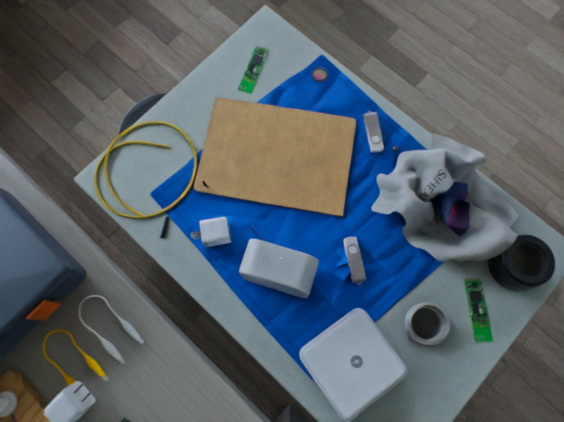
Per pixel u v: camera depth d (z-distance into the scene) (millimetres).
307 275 529
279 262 530
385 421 565
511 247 579
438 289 608
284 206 637
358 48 1516
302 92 689
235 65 705
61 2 1580
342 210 634
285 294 608
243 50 712
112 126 1449
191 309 1291
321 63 703
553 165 1396
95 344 546
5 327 497
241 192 641
